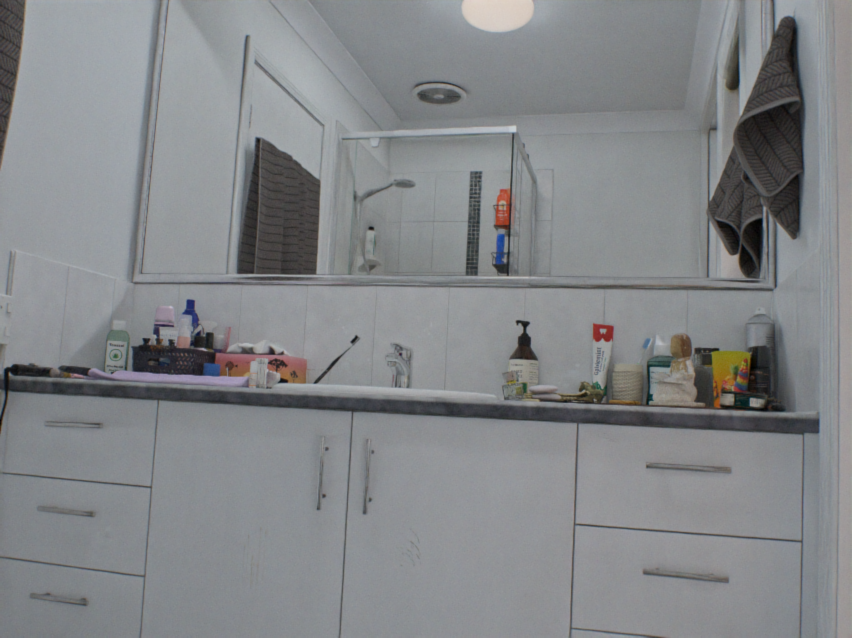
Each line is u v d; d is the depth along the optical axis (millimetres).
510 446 1557
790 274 1741
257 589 1653
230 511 1689
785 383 1722
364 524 1612
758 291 1923
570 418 1510
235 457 1700
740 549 1431
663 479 1479
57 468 1808
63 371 2010
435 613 1555
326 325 2194
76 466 1796
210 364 2052
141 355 2065
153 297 2342
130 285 2346
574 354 2016
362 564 1603
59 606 1767
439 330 2112
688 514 1460
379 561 1595
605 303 2012
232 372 2115
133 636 1712
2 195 1863
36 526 1805
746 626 1413
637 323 1986
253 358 2104
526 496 1538
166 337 2081
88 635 1740
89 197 2169
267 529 1663
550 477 1531
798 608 1395
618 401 1584
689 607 1441
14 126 1893
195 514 1708
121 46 2283
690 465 1442
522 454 1549
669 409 1471
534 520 1529
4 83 1757
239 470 1694
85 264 2161
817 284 1438
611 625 1471
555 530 1517
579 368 2009
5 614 1800
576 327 2023
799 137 1641
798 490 1418
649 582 1463
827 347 1338
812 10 1544
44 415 1834
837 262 1330
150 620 1706
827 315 1343
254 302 2257
